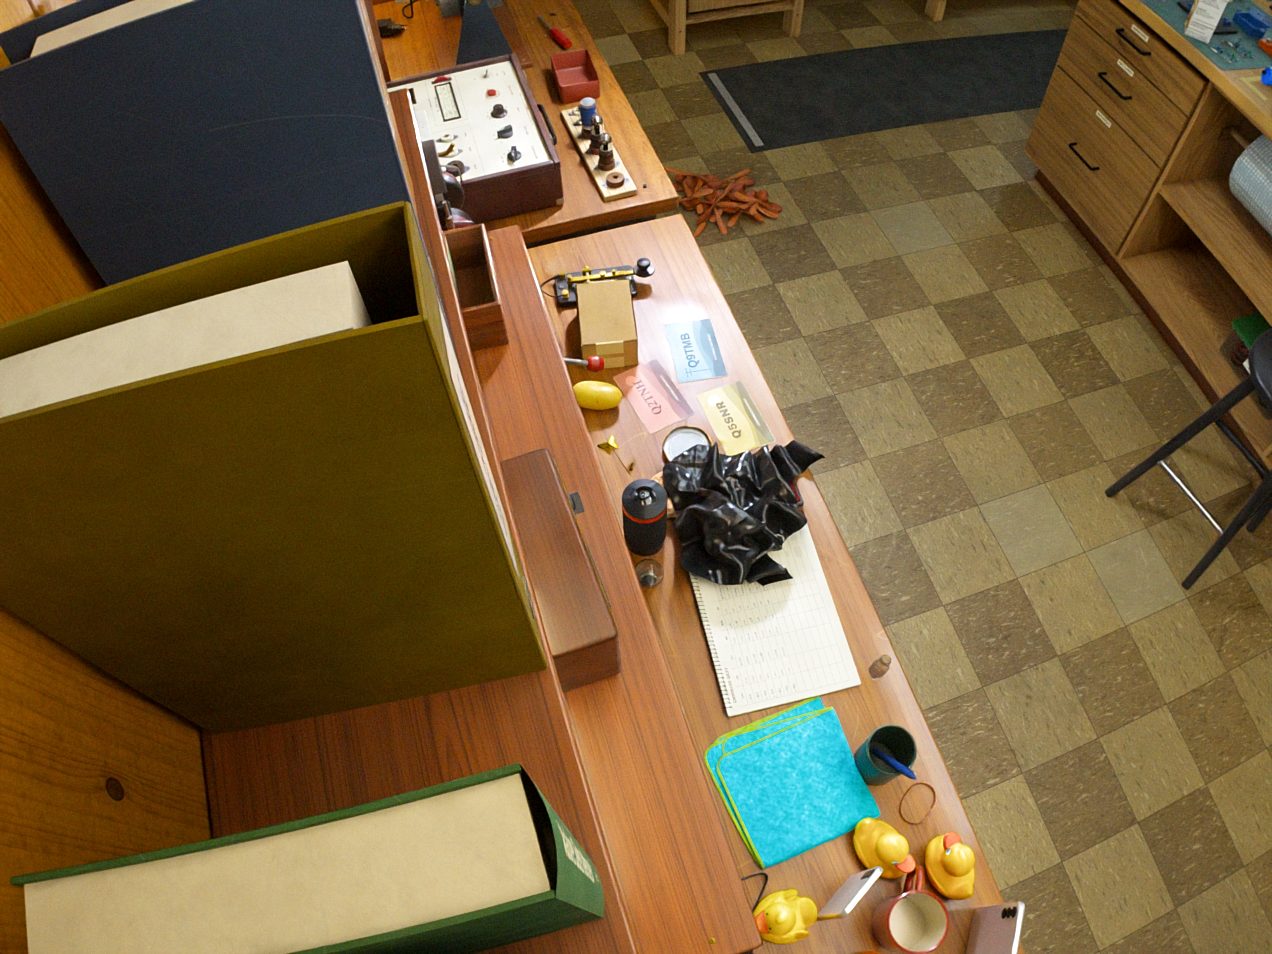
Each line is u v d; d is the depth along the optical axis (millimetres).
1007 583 2070
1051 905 1648
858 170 2920
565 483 1042
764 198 2828
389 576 328
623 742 873
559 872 201
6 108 335
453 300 613
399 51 2067
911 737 1068
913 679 1950
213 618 325
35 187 394
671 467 1350
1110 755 1820
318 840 204
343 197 453
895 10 3551
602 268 1633
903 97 3160
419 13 2174
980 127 3067
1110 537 2127
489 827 206
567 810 424
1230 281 2475
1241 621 1975
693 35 3422
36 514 239
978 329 2516
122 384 217
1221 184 2251
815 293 2603
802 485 1382
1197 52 1879
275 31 359
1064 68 2454
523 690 459
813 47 3365
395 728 448
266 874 198
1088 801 1766
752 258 2688
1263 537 2103
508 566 345
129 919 190
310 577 314
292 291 232
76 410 206
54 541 253
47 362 223
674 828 824
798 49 3356
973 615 2029
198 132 388
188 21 338
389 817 207
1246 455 2004
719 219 2760
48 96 339
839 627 1240
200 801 422
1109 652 1957
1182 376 2410
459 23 2098
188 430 226
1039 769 1816
